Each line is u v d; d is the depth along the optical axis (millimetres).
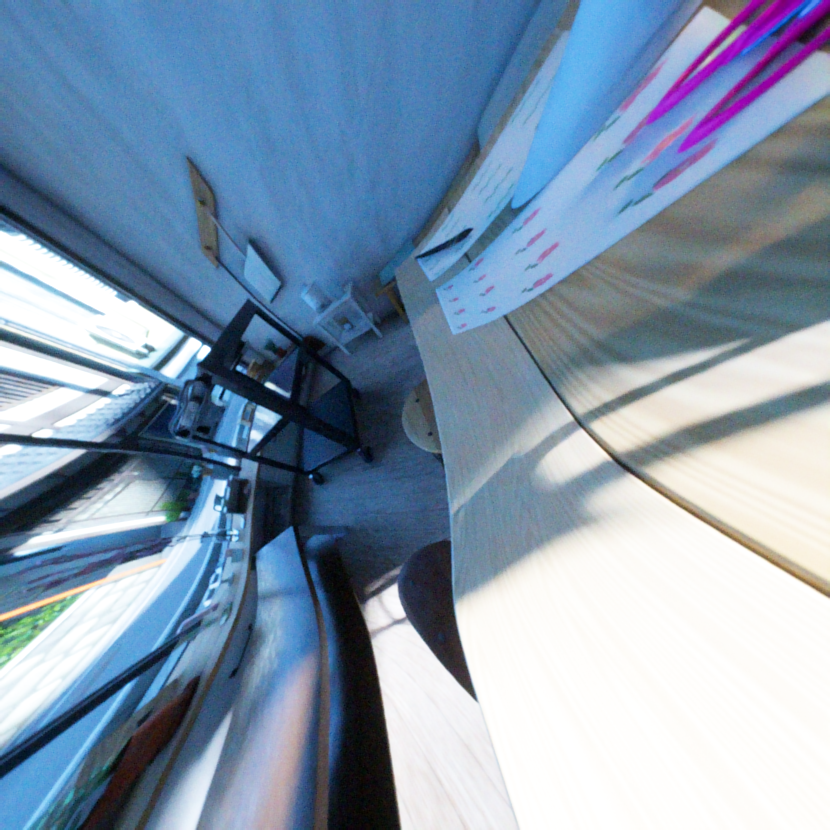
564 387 170
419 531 910
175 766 861
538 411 178
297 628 637
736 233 164
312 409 1567
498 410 210
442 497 899
